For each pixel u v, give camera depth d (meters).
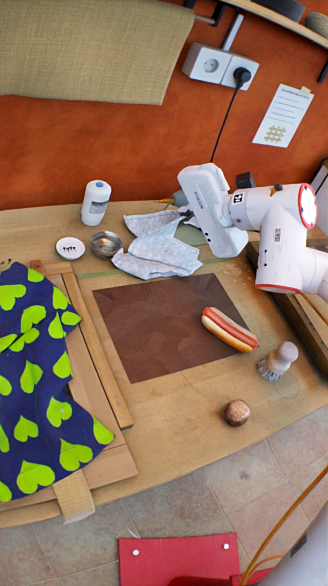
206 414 0.635
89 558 0.889
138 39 0.494
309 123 1.010
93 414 0.551
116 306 0.726
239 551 1.020
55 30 0.426
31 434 0.513
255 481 1.219
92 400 0.566
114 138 0.816
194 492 1.136
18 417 0.520
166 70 0.572
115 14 0.438
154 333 0.713
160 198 1.048
